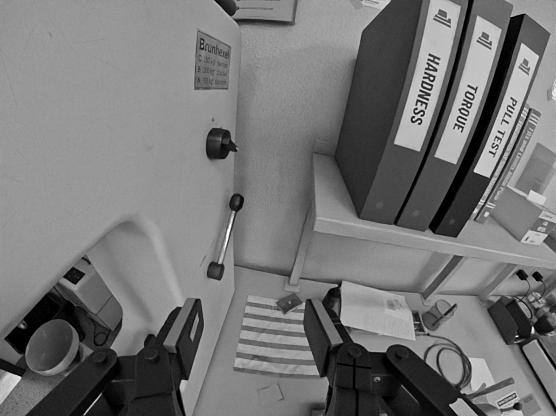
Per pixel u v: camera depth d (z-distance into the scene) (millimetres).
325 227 238
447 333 538
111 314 994
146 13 86
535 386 299
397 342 523
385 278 722
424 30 121
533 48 93
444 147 177
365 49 278
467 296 687
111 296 1003
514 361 395
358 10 308
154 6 89
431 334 541
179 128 176
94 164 92
